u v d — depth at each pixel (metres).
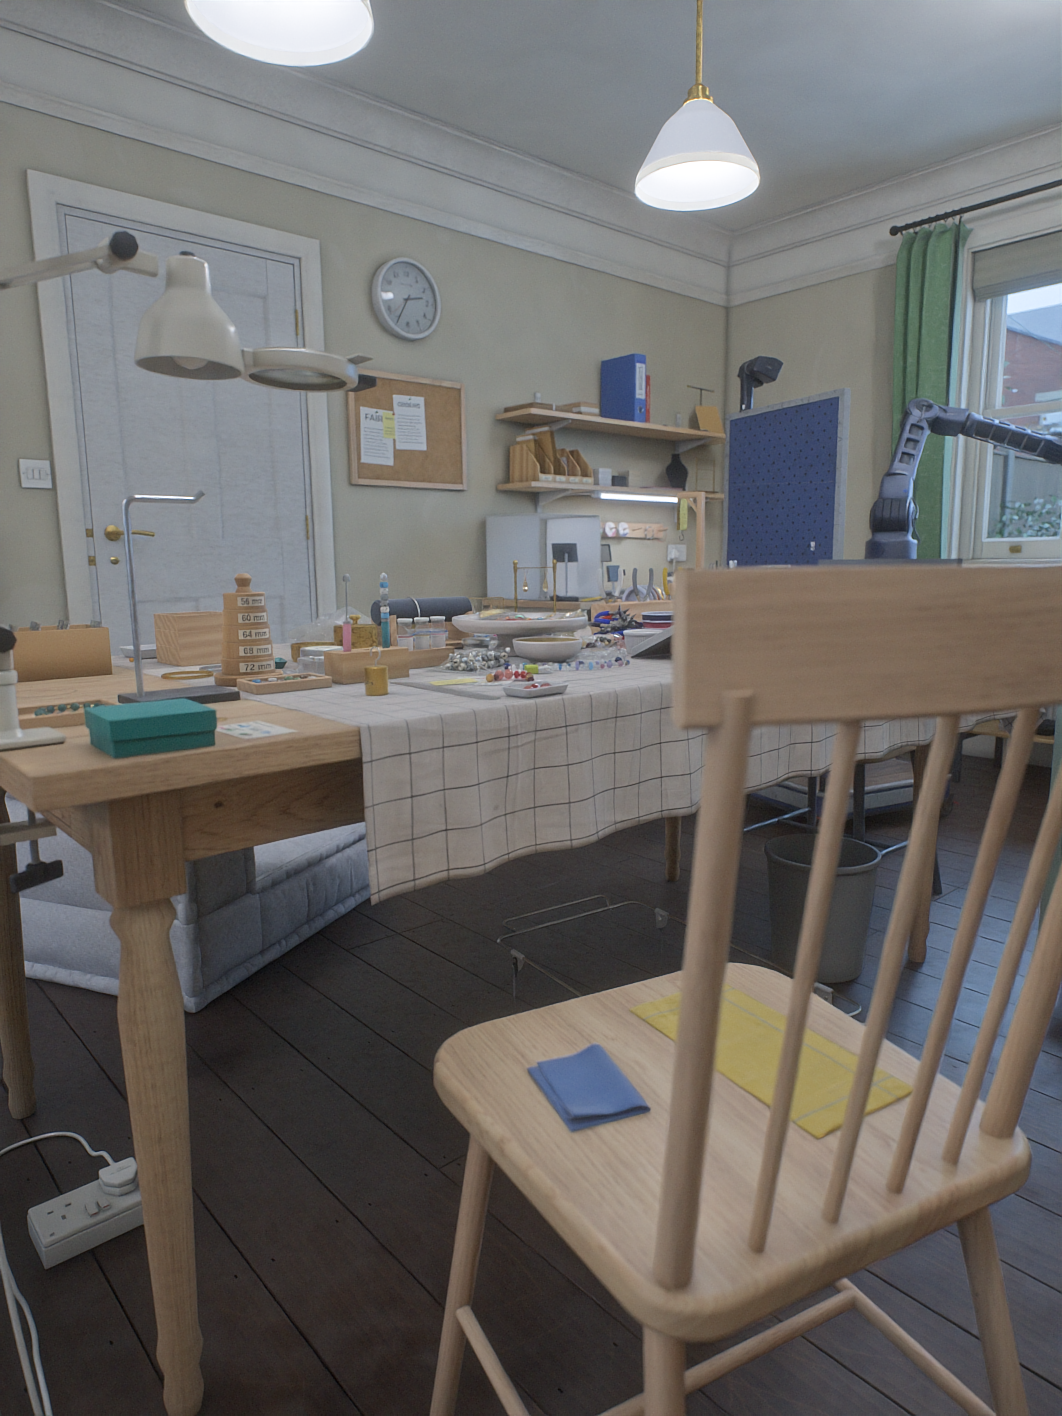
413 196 3.621
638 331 4.537
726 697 0.452
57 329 2.835
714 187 1.929
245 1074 1.652
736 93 3.337
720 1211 0.649
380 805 0.945
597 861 2.800
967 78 3.249
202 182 3.087
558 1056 0.855
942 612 0.470
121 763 0.772
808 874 1.934
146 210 2.964
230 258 3.180
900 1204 0.655
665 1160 0.563
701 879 0.488
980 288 4.009
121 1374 1.042
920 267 3.996
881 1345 1.070
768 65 3.150
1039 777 3.803
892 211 4.215
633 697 1.180
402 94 3.320
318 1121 1.511
